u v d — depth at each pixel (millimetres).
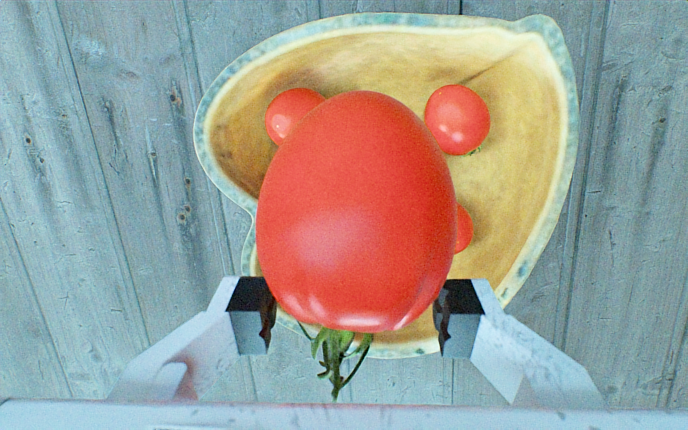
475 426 60
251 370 536
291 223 80
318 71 322
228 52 405
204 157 288
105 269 502
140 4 397
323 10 385
